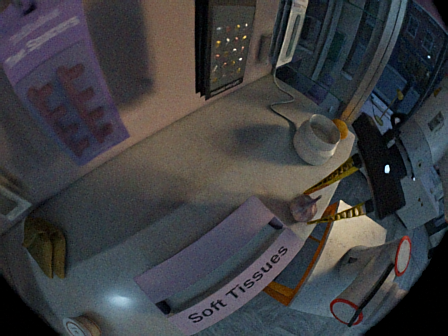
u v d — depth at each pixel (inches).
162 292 4.71
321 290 8.01
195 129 15.25
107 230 8.59
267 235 7.53
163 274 5.45
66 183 9.91
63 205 8.91
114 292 5.32
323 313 5.36
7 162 4.31
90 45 3.29
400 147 3.76
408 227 18.08
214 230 7.28
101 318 3.09
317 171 12.41
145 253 7.99
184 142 14.24
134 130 12.84
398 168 3.72
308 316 14.14
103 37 6.71
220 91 8.98
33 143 6.12
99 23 5.98
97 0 4.96
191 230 9.46
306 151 12.37
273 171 12.56
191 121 15.89
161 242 8.69
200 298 4.53
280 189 11.49
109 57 7.78
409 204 20.23
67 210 8.74
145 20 7.77
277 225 7.94
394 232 22.49
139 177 11.81
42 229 5.52
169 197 10.96
